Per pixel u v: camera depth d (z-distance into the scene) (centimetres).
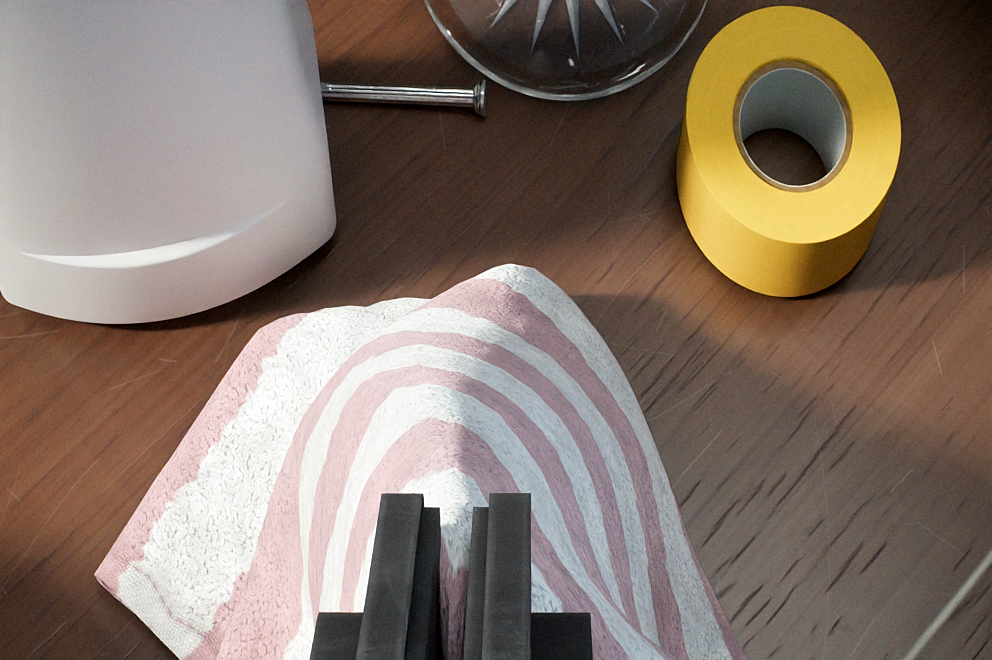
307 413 39.9
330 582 32.9
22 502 44.1
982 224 47.0
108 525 44.0
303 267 46.3
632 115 47.9
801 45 45.7
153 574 42.7
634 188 47.2
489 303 41.2
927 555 44.1
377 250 46.5
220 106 39.1
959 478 44.7
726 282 46.3
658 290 46.2
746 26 45.7
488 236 46.6
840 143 45.7
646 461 40.6
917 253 46.7
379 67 48.2
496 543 21.2
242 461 43.4
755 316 46.0
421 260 46.4
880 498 44.5
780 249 44.1
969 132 47.9
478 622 20.0
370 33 48.5
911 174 47.4
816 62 45.5
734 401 45.3
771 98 46.6
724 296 46.2
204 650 42.5
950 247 46.8
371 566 20.8
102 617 43.2
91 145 39.0
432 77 48.1
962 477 44.7
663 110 47.9
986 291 46.4
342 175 47.1
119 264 42.8
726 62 45.4
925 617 43.6
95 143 38.9
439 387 30.4
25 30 35.5
